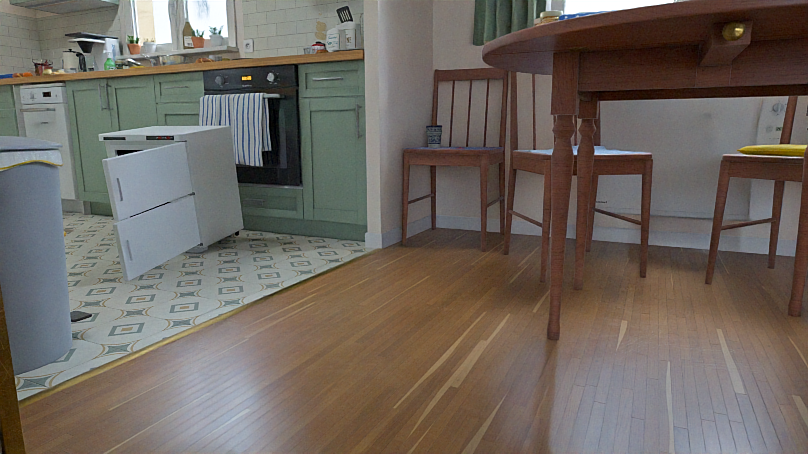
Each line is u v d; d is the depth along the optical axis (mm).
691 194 2312
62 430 964
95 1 3666
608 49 1191
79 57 3560
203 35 3441
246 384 1135
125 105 3081
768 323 1479
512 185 2208
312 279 1930
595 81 1224
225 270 2064
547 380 1148
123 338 1390
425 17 2698
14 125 3579
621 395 1082
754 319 1510
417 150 2394
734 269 2049
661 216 2393
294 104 2522
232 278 1954
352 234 2607
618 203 2449
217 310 1604
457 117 2815
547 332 1378
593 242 2550
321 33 3084
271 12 3213
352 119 2434
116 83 3072
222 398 1077
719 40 875
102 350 1315
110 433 953
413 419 995
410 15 2538
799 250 1501
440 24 2771
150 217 2019
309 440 929
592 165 1711
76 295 1757
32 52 4188
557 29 969
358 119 2374
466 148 2450
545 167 1826
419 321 1505
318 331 1434
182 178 2194
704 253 2314
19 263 1152
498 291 1782
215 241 2423
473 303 1660
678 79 1151
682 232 2431
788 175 1613
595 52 1214
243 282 1900
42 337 1215
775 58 1070
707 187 2281
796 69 1058
